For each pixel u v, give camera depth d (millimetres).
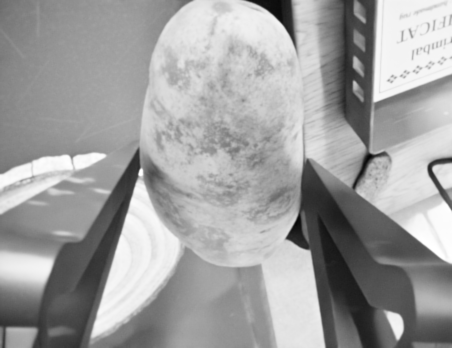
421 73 468
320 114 460
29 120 195
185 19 107
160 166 124
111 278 252
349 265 127
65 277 93
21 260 83
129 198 145
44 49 182
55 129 202
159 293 290
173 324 313
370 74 393
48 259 84
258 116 111
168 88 110
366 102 417
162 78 111
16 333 81
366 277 118
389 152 539
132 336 302
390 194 587
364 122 434
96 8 182
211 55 104
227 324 340
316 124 465
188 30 106
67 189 116
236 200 128
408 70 458
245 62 105
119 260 248
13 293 81
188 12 108
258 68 106
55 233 100
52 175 203
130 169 138
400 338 102
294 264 586
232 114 110
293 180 136
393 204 602
